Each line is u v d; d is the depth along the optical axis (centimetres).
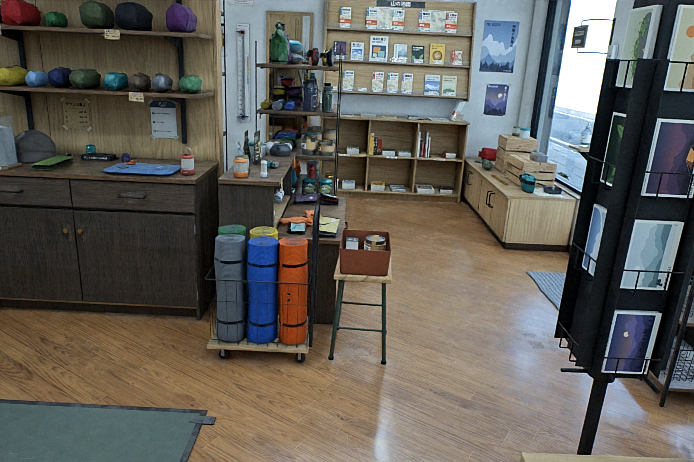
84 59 298.6
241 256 245.0
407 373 253.7
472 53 540.6
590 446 129.8
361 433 211.1
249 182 271.7
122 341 269.1
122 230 276.9
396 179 597.2
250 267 243.4
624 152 102.7
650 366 116.6
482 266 394.9
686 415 231.4
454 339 287.4
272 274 245.2
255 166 306.6
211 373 245.9
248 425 212.4
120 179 267.4
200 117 307.9
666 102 99.6
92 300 289.5
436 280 365.1
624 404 237.4
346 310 314.8
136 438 201.4
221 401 226.4
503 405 232.9
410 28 543.4
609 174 111.7
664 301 112.2
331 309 294.5
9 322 281.7
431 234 463.7
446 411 227.1
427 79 548.9
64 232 274.9
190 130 310.3
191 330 283.3
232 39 555.6
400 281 360.5
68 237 278.5
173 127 309.6
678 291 108.2
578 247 118.7
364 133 581.8
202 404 223.8
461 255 415.8
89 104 306.3
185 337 276.0
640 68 97.9
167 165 287.6
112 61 298.8
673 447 210.9
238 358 259.3
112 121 309.1
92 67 299.9
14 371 239.4
